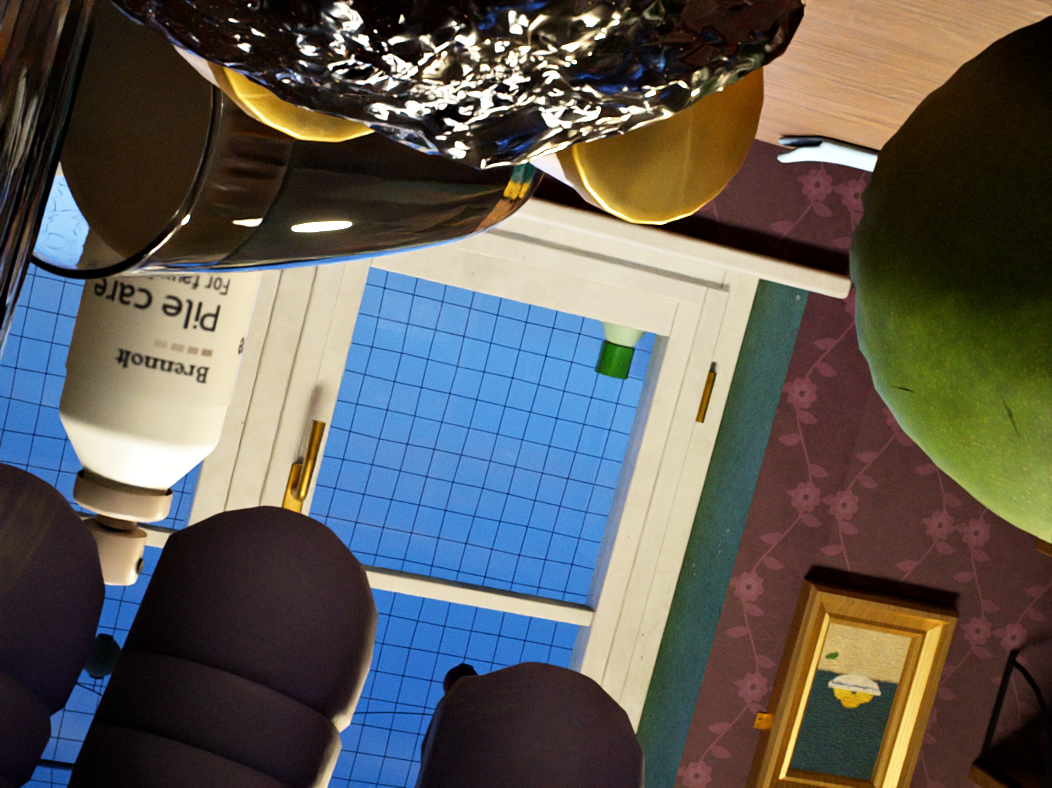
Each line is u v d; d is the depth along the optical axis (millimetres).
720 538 2426
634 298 2433
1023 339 176
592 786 115
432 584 2434
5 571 99
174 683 110
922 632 2440
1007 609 2494
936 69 322
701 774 2410
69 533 103
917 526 2434
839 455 2384
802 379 2351
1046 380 176
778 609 2399
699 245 2244
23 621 99
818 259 2327
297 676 112
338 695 114
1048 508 186
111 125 412
